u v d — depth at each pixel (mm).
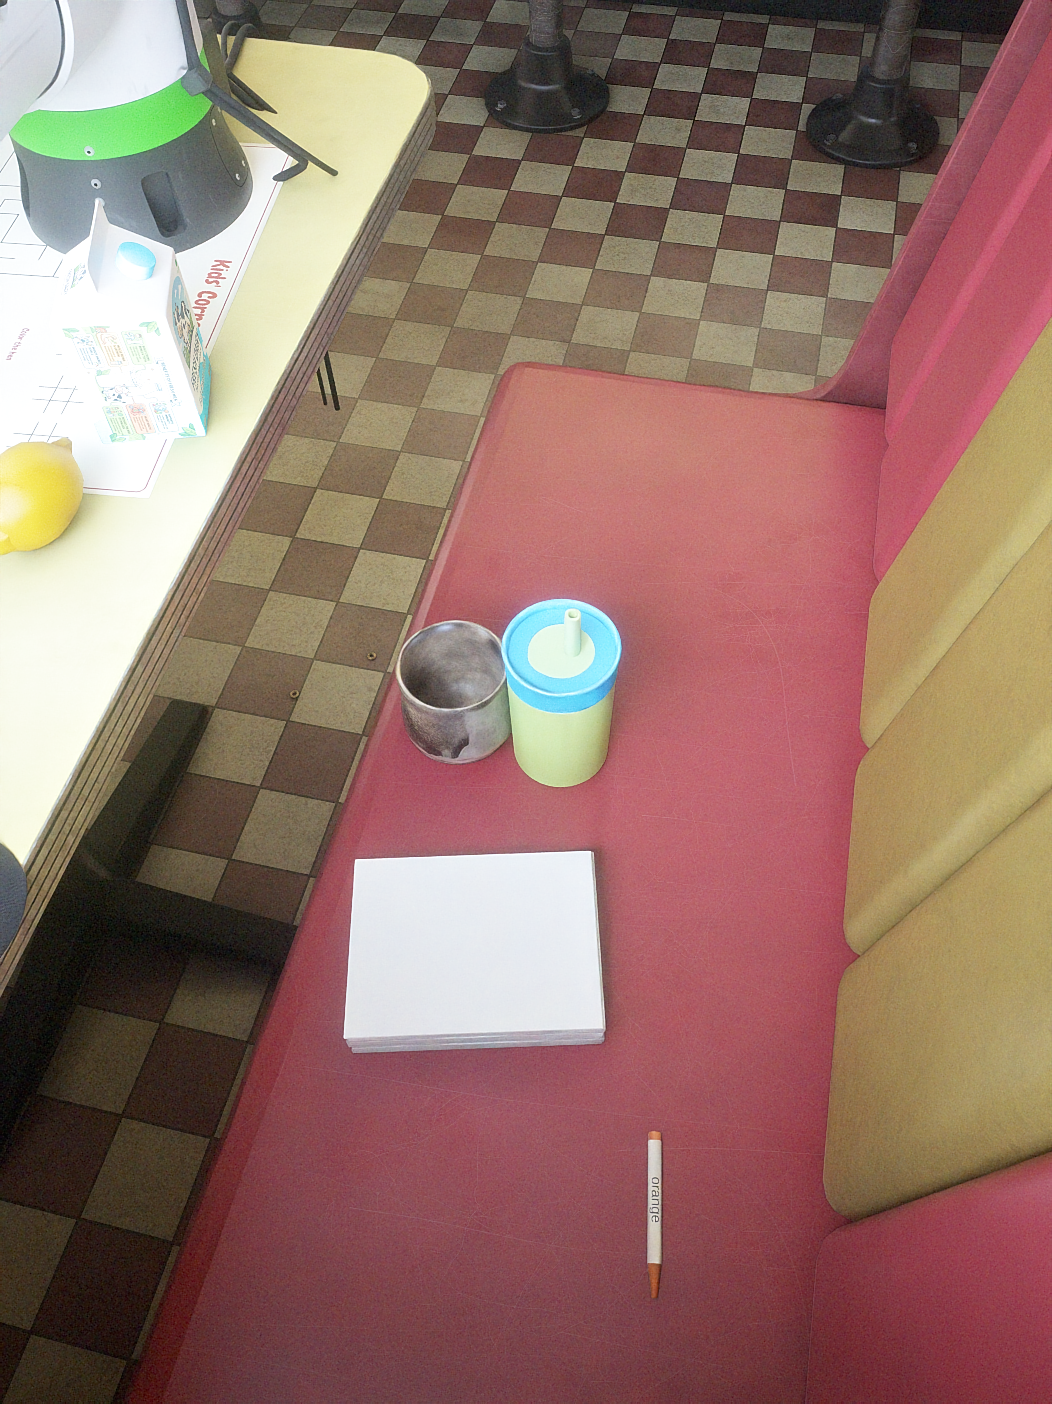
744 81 2286
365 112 849
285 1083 734
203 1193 708
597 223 2028
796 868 812
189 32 678
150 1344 660
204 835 1352
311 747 1419
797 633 930
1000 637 578
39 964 1206
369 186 795
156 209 744
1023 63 829
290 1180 700
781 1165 700
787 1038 744
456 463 1696
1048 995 435
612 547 986
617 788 851
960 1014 507
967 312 800
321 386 1261
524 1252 675
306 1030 753
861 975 648
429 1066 738
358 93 864
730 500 1015
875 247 1971
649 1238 672
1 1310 1075
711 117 2214
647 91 2272
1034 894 468
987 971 492
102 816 1306
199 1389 640
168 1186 1133
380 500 1656
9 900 493
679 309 1888
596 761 840
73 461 600
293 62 892
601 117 2222
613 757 867
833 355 1815
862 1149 578
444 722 802
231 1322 658
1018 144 788
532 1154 706
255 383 682
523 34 2409
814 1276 665
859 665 911
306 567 1586
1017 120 807
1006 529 613
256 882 1317
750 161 2127
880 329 1035
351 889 809
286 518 1639
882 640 788
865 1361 510
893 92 2065
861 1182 577
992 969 488
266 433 676
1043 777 507
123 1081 1192
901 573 786
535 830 833
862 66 2308
